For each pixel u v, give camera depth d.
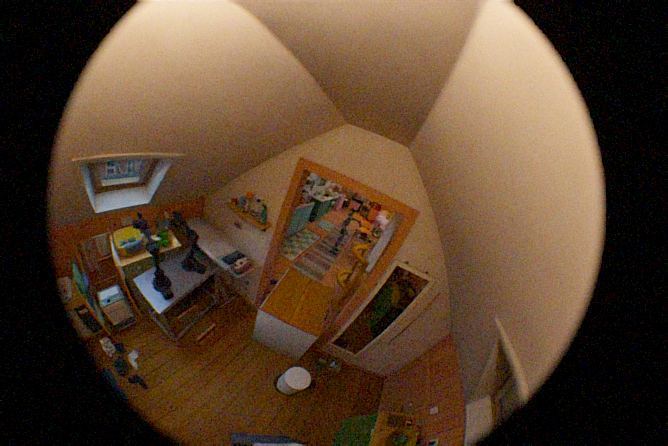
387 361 1.442
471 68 0.161
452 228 0.733
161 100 0.329
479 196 0.368
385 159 1.178
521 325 0.146
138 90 0.211
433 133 0.542
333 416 0.874
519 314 0.169
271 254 1.679
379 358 1.471
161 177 0.864
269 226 1.581
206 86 0.407
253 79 0.487
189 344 1.072
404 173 1.146
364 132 1.195
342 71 0.461
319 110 0.907
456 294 0.873
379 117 0.788
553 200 0.089
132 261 0.829
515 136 0.146
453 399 0.438
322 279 3.276
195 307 1.547
